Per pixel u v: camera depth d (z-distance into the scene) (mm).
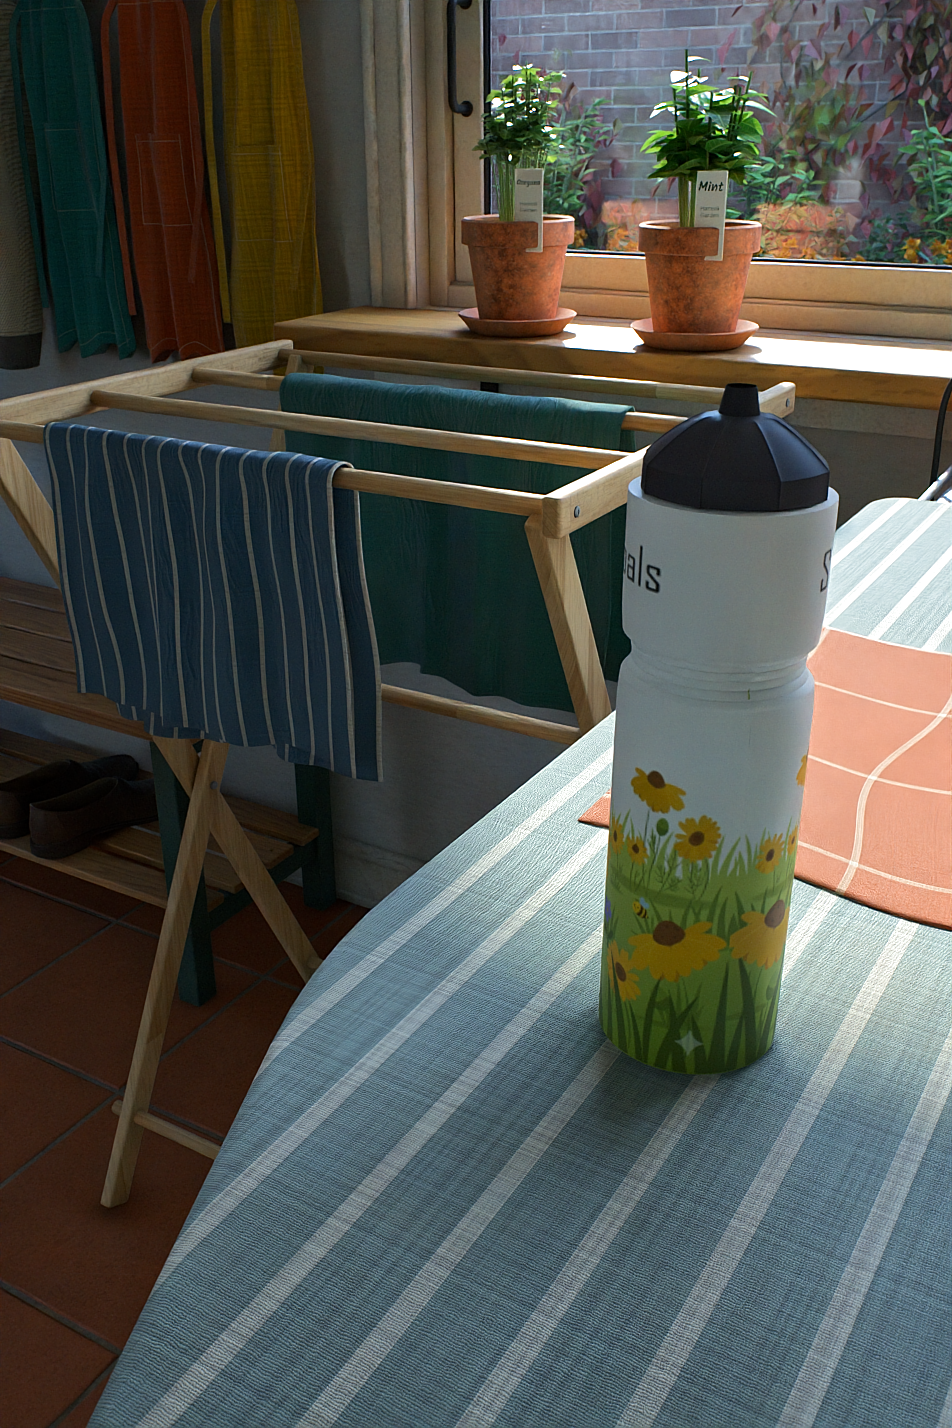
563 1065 458
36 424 1297
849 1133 426
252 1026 1919
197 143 1797
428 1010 487
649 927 435
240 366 1531
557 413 1246
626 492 1014
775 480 375
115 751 2424
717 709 398
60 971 2048
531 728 1161
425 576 1395
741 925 428
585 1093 445
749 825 414
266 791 2257
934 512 1088
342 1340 356
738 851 417
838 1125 429
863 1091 444
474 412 1286
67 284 2026
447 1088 448
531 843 598
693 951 431
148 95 1828
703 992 437
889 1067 455
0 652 2035
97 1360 1404
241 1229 392
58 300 2032
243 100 1732
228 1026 1920
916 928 533
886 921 538
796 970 508
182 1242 389
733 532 376
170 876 1886
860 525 1056
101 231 1930
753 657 392
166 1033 1907
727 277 1397
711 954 431
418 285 1768
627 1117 434
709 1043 445
